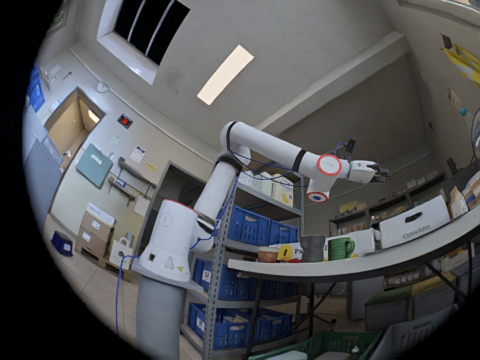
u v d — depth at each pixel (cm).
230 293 60.8
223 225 80.4
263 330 52.9
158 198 655.4
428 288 34.2
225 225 81.3
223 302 52.7
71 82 127.5
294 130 307.4
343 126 290.5
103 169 152.0
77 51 134.3
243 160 71.3
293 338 54.3
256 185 125.0
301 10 161.3
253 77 237.1
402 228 44.4
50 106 81.1
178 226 34.5
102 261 72.1
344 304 148.7
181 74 233.8
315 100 226.2
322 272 35.8
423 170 267.9
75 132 296.1
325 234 371.5
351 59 195.6
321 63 212.3
